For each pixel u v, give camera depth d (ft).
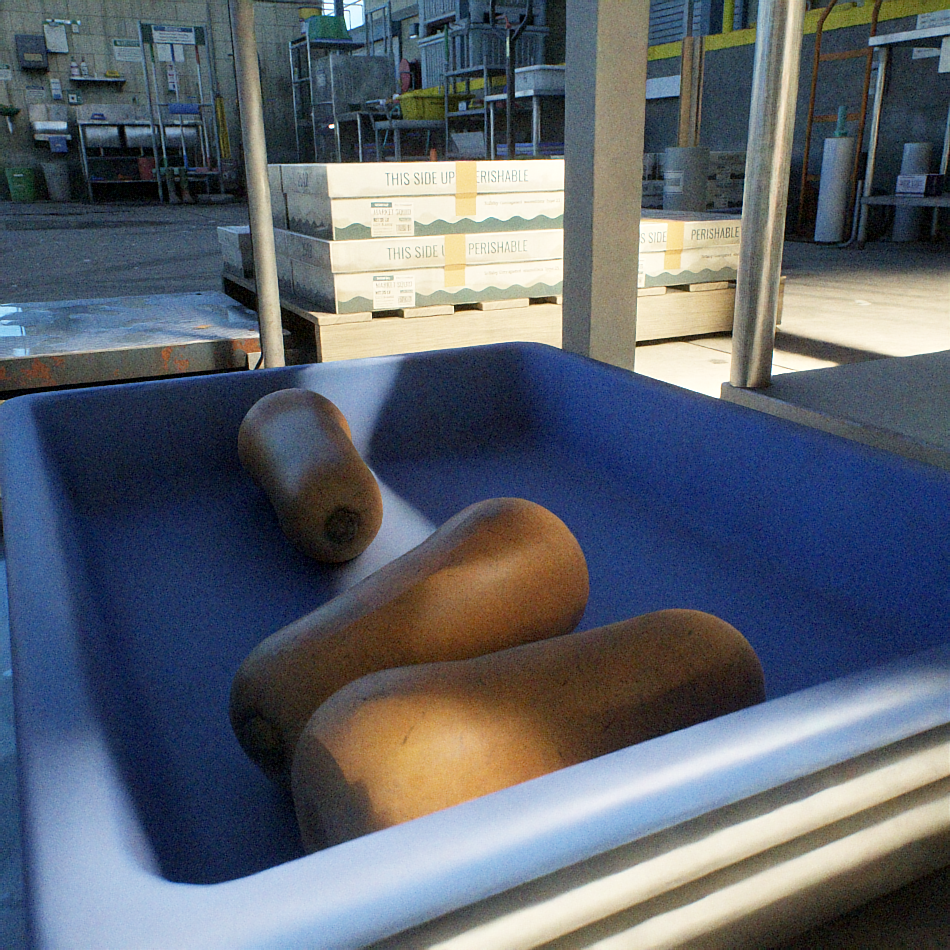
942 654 0.736
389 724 0.655
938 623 1.115
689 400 1.520
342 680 0.818
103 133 36.287
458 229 6.524
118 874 0.525
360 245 6.234
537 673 0.736
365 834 0.628
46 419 1.573
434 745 0.647
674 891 0.637
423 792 0.630
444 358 1.901
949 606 1.104
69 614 0.831
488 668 0.733
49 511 1.078
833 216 14.298
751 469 1.388
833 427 2.568
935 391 2.788
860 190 14.077
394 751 0.641
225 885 0.515
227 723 0.987
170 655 1.125
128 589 1.301
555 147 23.070
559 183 6.736
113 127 36.374
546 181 6.688
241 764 0.920
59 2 36.216
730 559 1.362
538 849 0.553
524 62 43.183
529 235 6.732
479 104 26.947
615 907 0.594
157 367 6.404
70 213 28.188
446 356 1.905
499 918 0.561
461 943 0.548
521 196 6.658
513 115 15.875
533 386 1.934
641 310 7.311
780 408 2.740
